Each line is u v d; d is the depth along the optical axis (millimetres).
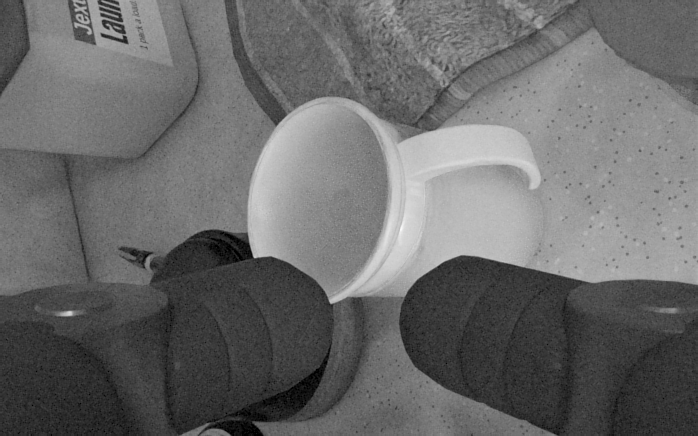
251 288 100
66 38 500
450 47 380
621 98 330
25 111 525
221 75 553
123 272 624
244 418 410
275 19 500
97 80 521
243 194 518
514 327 93
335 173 312
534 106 361
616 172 328
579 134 343
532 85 363
